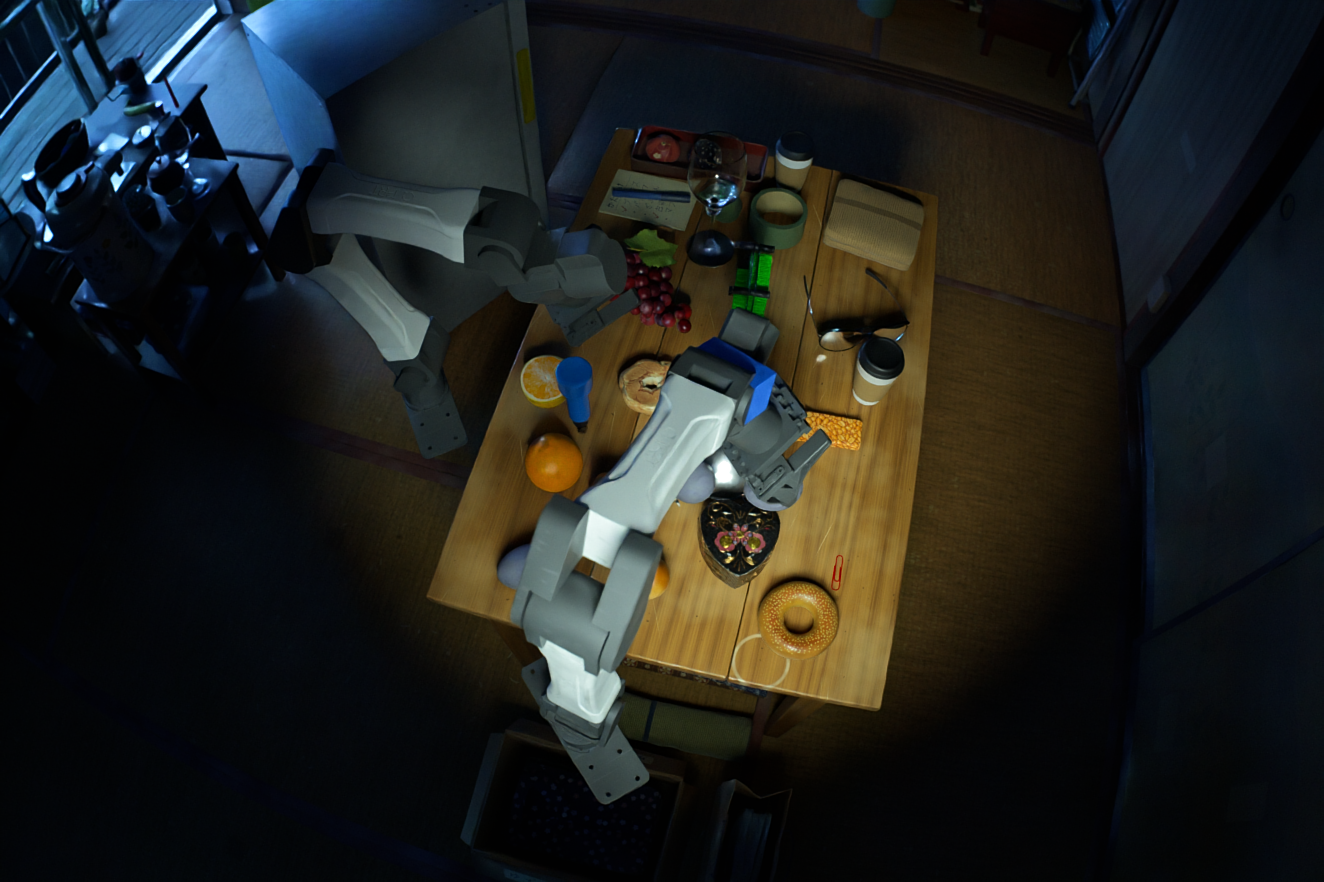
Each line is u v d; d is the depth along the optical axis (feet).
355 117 4.415
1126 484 6.238
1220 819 3.524
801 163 4.248
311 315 6.767
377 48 4.382
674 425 2.248
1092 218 7.773
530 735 4.483
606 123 8.044
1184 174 6.047
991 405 6.574
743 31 8.976
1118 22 7.417
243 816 4.638
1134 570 5.854
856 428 3.741
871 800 5.000
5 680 4.802
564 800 4.421
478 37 4.693
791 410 2.911
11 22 5.365
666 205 4.413
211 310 6.163
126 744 4.757
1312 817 2.676
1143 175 7.014
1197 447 5.456
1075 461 6.341
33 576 5.325
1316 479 3.748
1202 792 3.846
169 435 6.112
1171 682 4.758
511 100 5.338
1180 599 5.163
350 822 4.728
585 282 2.716
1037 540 5.986
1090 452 6.388
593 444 3.704
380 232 2.631
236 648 5.276
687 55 8.684
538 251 2.725
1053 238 7.577
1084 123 8.597
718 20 9.078
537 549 1.960
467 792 4.930
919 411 3.853
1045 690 5.381
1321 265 3.961
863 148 8.025
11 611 5.127
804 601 3.289
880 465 3.705
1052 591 5.774
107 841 4.309
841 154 7.958
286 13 4.653
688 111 8.179
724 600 3.373
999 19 8.527
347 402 6.353
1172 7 6.252
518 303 6.888
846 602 3.381
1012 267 7.344
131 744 4.765
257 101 8.299
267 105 8.250
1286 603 3.648
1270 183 4.590
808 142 4.247
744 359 2.582
